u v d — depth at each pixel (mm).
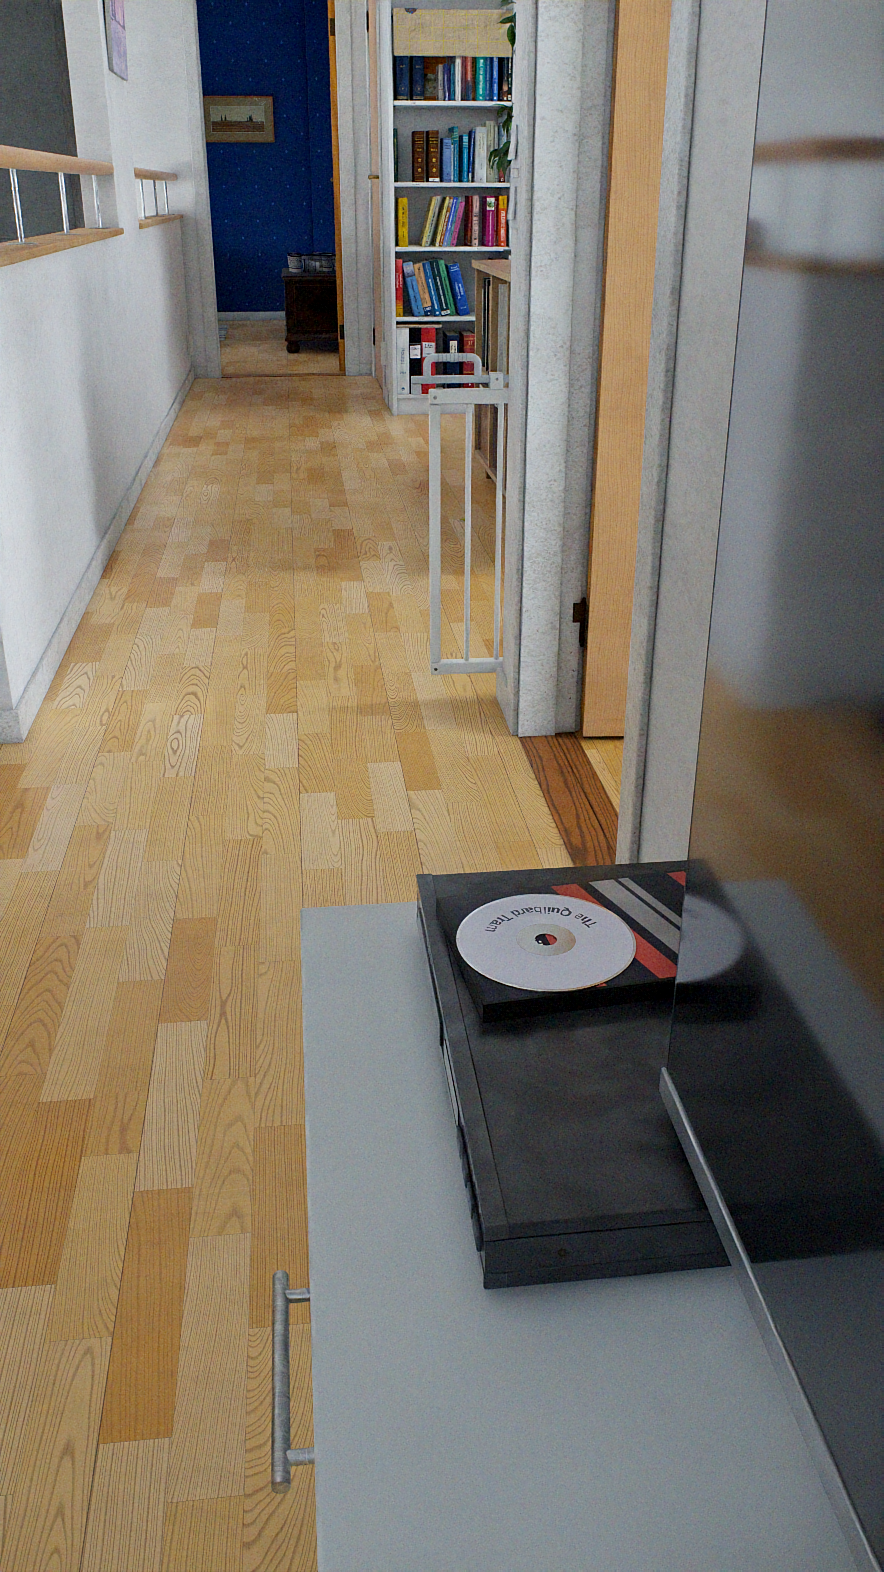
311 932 972
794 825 492
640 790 1626
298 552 3887
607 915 866
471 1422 584
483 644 3105
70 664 2971
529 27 2043
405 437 5691
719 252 1237
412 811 2273
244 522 4236
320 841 2168
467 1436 578
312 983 910
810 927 481
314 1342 626
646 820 1620
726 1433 579
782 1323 531
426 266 5964
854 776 435
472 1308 645
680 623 1431
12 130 5781
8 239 5969
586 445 2349
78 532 3368
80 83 4267
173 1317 1251
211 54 9935
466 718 2672
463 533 4104
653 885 906
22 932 1900
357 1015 875
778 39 466
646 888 902
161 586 3554
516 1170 663
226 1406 1158
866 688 422
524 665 2511
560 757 2480
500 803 2303
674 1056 677
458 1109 726
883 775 413
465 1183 685
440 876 947
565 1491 553
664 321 1388
